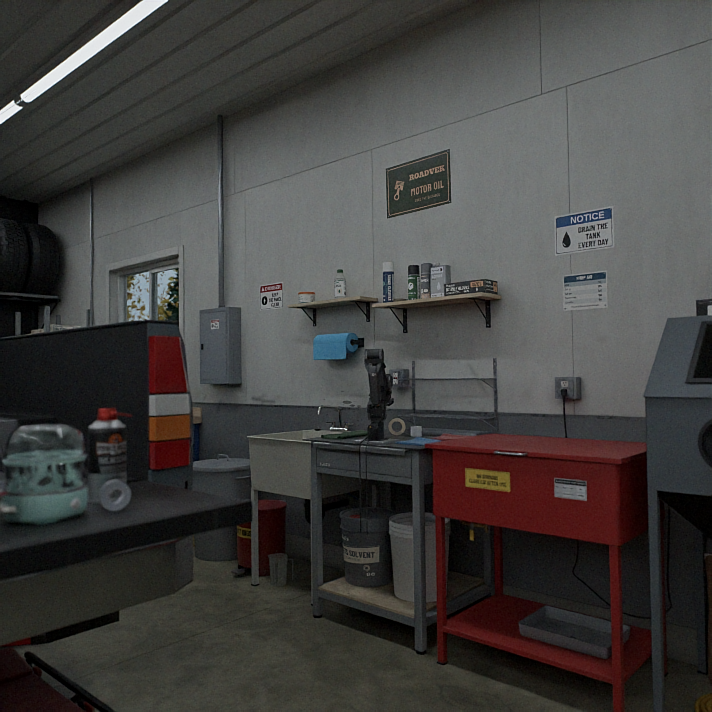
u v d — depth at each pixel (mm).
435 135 3527
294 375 4270
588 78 2954
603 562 2879
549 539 3052
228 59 3946
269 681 2534
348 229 3957
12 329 6894
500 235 3249
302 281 4230
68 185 6481
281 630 3040
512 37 3218
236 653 2794
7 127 5010
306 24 3563
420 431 3278
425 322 3556
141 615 3254
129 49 3810
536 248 3116
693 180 2651
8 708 2164
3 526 1397
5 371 2834
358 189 3906
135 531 1412
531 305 3130
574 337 2983
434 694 2415
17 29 3577
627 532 2232
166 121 4891
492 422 3266
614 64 2875
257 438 3652
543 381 3083
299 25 3573
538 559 3088
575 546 2967
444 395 3465
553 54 3070
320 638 2942
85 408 2313
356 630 3028
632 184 2815
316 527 3195
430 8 3429
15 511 1371
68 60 3838
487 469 2516
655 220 2749
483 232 3316
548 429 3063
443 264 3480
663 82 2735
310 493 3373
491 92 3295
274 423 4400
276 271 4407
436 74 3528
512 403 3192
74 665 2697
